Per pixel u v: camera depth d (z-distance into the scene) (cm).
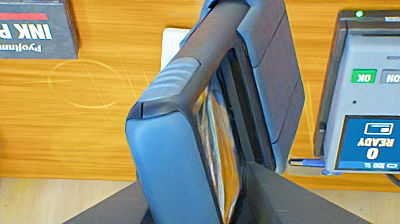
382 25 57.8
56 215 79.6
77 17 61.4
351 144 66.0
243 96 16.3
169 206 12.3
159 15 60.8
